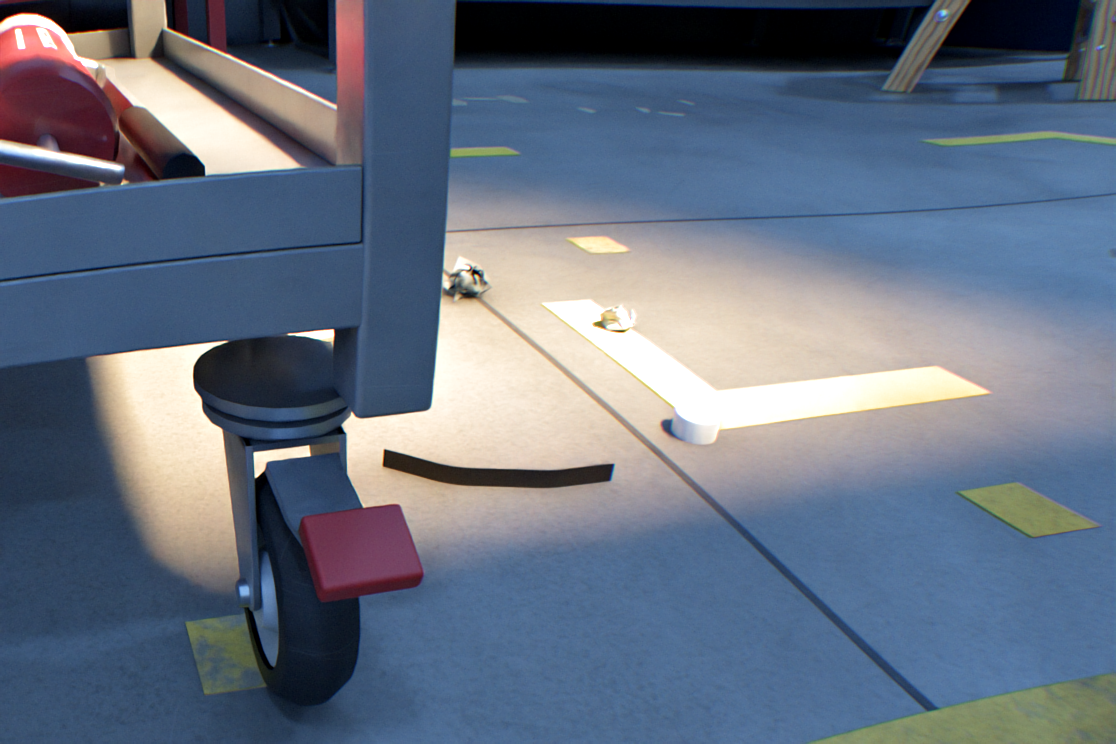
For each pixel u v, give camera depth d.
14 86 0.314
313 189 0.275
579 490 0.507
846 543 0.438
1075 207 0.925
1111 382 0.560
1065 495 0.452
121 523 0.521
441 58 0.254
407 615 0.434
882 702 0.345
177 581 0.472
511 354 0.664
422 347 0.306
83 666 0.426
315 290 0.293
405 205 0.279
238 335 0.299
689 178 1.089
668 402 0.584
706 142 1.279
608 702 0.371
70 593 0.472
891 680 0.354
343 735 0.375
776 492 0.485
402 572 0.274
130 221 0.275
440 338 0.695
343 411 0.348
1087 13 1.674
